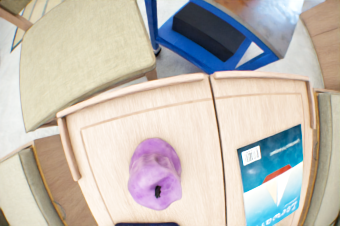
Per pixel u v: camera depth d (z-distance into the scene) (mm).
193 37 455
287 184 311
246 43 498
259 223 330
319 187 512
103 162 265
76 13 210
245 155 279
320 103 436
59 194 527
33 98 254
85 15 218
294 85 259
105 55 260
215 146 276
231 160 285
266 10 178
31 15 379
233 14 186
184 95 250
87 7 209
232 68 525
